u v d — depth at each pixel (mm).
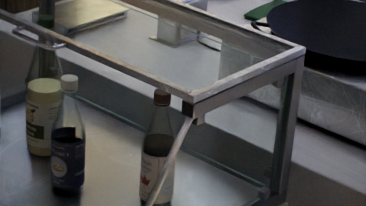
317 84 1803
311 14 2090
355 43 2064
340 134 1804
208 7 2437
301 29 2055
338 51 2044
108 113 2025
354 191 1653
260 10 2408
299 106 1847
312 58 1846
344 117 1784
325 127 1820
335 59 1808
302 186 1728
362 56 2029
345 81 1764
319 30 2076
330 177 1682
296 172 1728
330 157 1749
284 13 2046
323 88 1797
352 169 1713
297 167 1723
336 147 1787
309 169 1706
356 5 2112
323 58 1822
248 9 2446
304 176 1718
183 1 2158
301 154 1751
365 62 1799
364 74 1800
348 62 1807
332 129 1811
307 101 1831
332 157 1749
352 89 1754
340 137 1826
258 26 1991
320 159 1739
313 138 1813
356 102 1756
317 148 1777
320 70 1802
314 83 1807
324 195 1700
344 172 1701
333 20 2097
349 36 2077
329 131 1845
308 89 1821
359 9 2108
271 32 1965
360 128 1767
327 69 1809
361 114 1757
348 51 2046
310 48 2024
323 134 1832
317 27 2079
